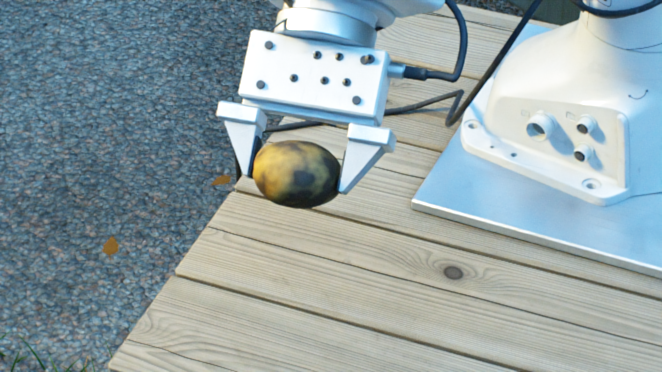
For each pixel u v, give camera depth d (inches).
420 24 67.68
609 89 56.76
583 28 56.90
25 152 111.28
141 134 112.61
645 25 54.83
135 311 99.33
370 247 57.30
